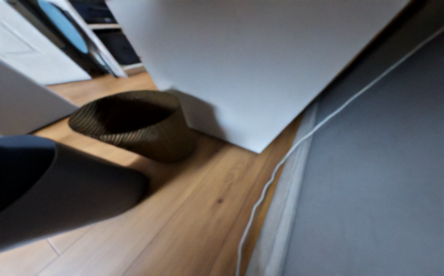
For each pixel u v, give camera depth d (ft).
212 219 1.112
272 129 1.052
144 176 1.356
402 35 0.998
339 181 0.673
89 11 2.511
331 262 0.473
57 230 0.634
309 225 0.673
